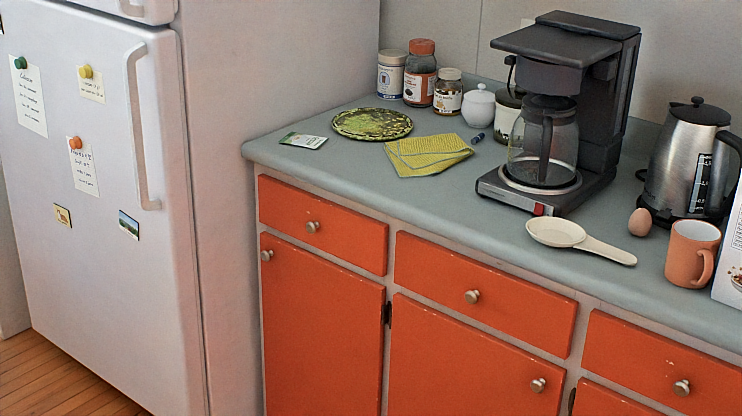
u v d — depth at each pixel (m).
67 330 2.435
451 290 1.709
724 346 1.341
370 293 1.868
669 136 1.582
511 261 1.560
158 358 2.139
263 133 2.037
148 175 1.881
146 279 2.042
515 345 1.675
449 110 2.134
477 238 1.597
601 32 1.628
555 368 1.610
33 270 2.446
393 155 1.911
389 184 1.782
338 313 1.962
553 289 1.569
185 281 1.983
